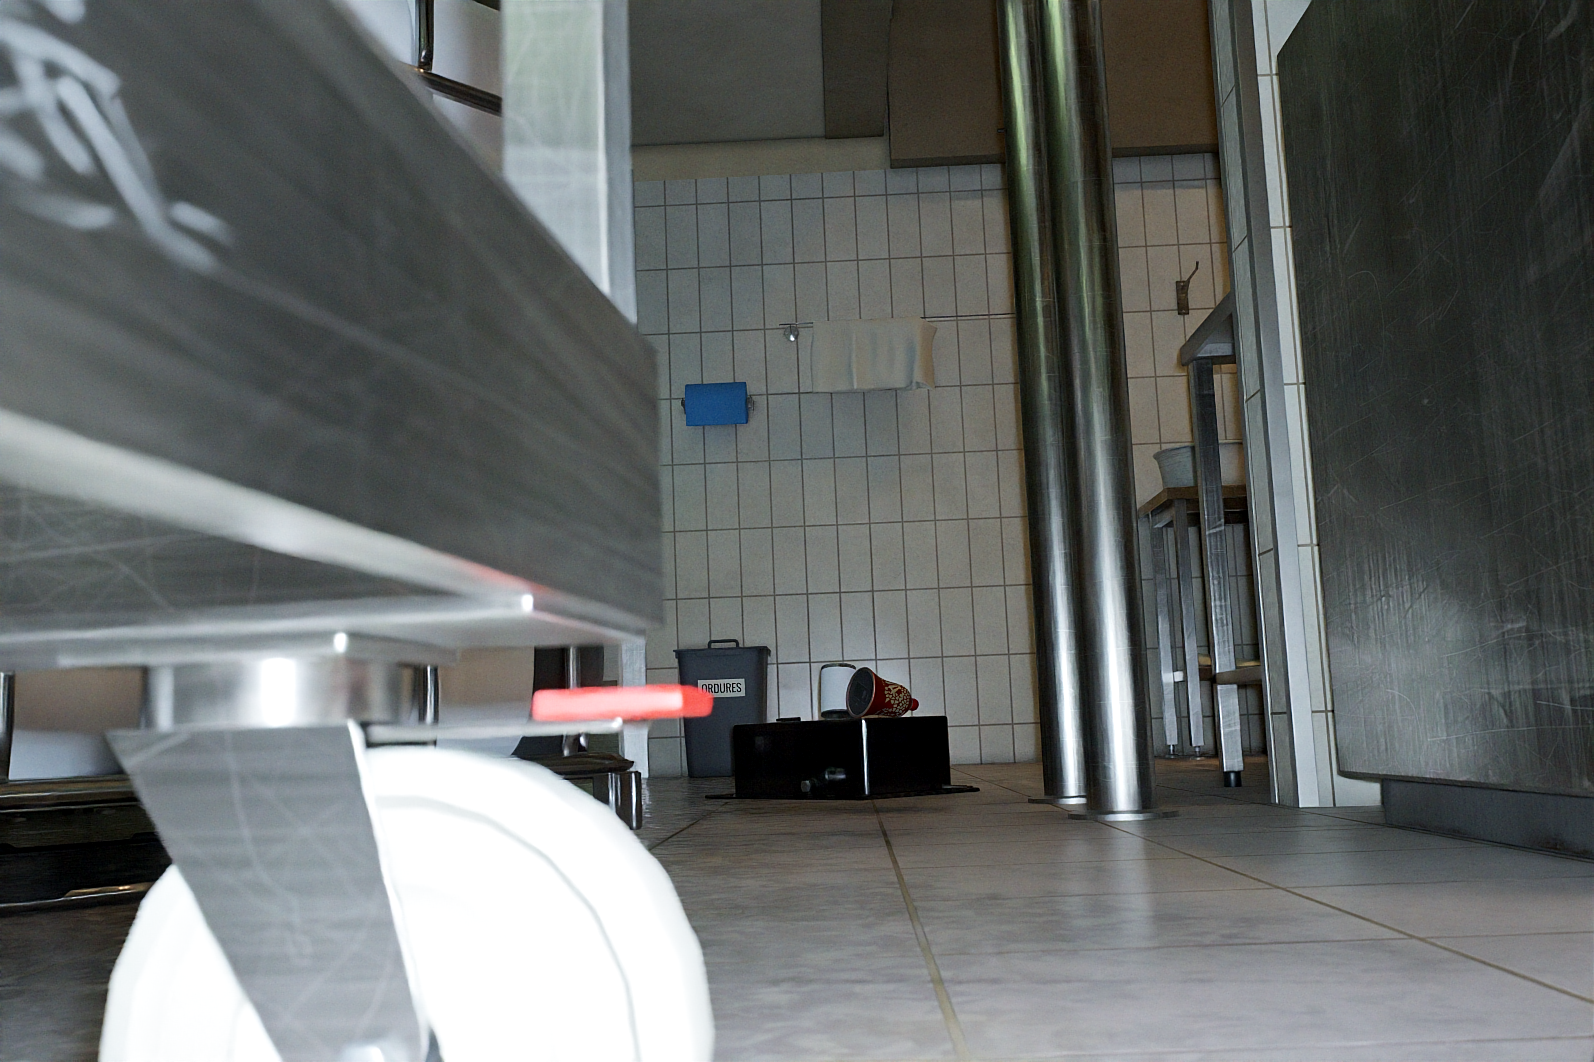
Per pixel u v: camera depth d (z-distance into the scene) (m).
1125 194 5.757
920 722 3.240
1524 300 1.354
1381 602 1.745
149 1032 0.352
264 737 0.348
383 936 0.339
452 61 1.950
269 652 0.337
